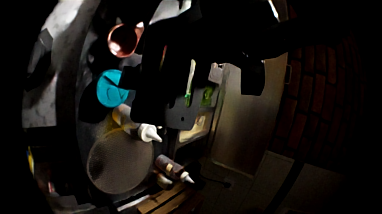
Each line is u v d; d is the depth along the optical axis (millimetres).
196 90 103
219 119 882
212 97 866
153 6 295
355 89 328
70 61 264
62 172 566
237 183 851
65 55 238
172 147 644
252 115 768
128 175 467
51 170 452
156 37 76
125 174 453
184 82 94
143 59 70
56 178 488
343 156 396
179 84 91
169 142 642
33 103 146
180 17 84
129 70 101
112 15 253
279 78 667
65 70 257
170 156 656
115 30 263
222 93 854
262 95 730
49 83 208
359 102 303
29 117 125
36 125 167
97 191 338
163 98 81
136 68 98
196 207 731
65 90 277
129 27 276
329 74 480
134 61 379
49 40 140
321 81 523
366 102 224
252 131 772
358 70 269
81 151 285
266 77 709
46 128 531
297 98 637
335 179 409
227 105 848
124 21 294
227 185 838
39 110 181
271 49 65
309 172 565
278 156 697
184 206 588
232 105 831
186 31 76
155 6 293
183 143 678
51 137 586
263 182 744
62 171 568
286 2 554
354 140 334
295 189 609
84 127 288
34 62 88
